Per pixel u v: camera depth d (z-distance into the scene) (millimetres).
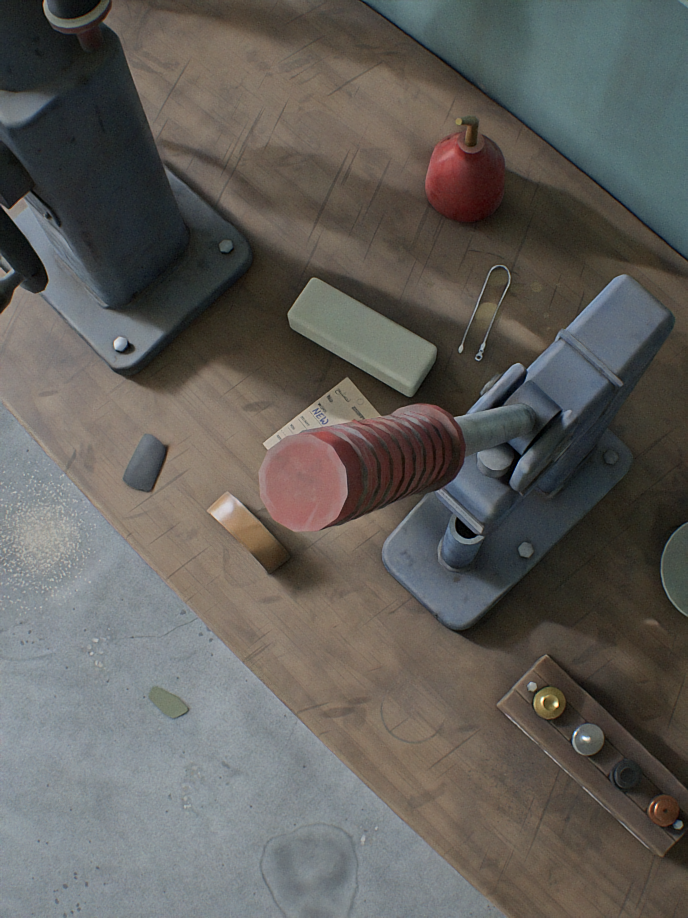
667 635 879
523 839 836
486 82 1020
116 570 1773
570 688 840
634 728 859
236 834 1651
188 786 1673
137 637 1742
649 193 949
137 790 1672
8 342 963
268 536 879
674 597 876
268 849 1644
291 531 911
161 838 1650
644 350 627
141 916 1613
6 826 1655
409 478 343
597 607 888
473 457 610
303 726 1698
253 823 1656
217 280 951
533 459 562
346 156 1008
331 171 1004
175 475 926
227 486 922
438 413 388
